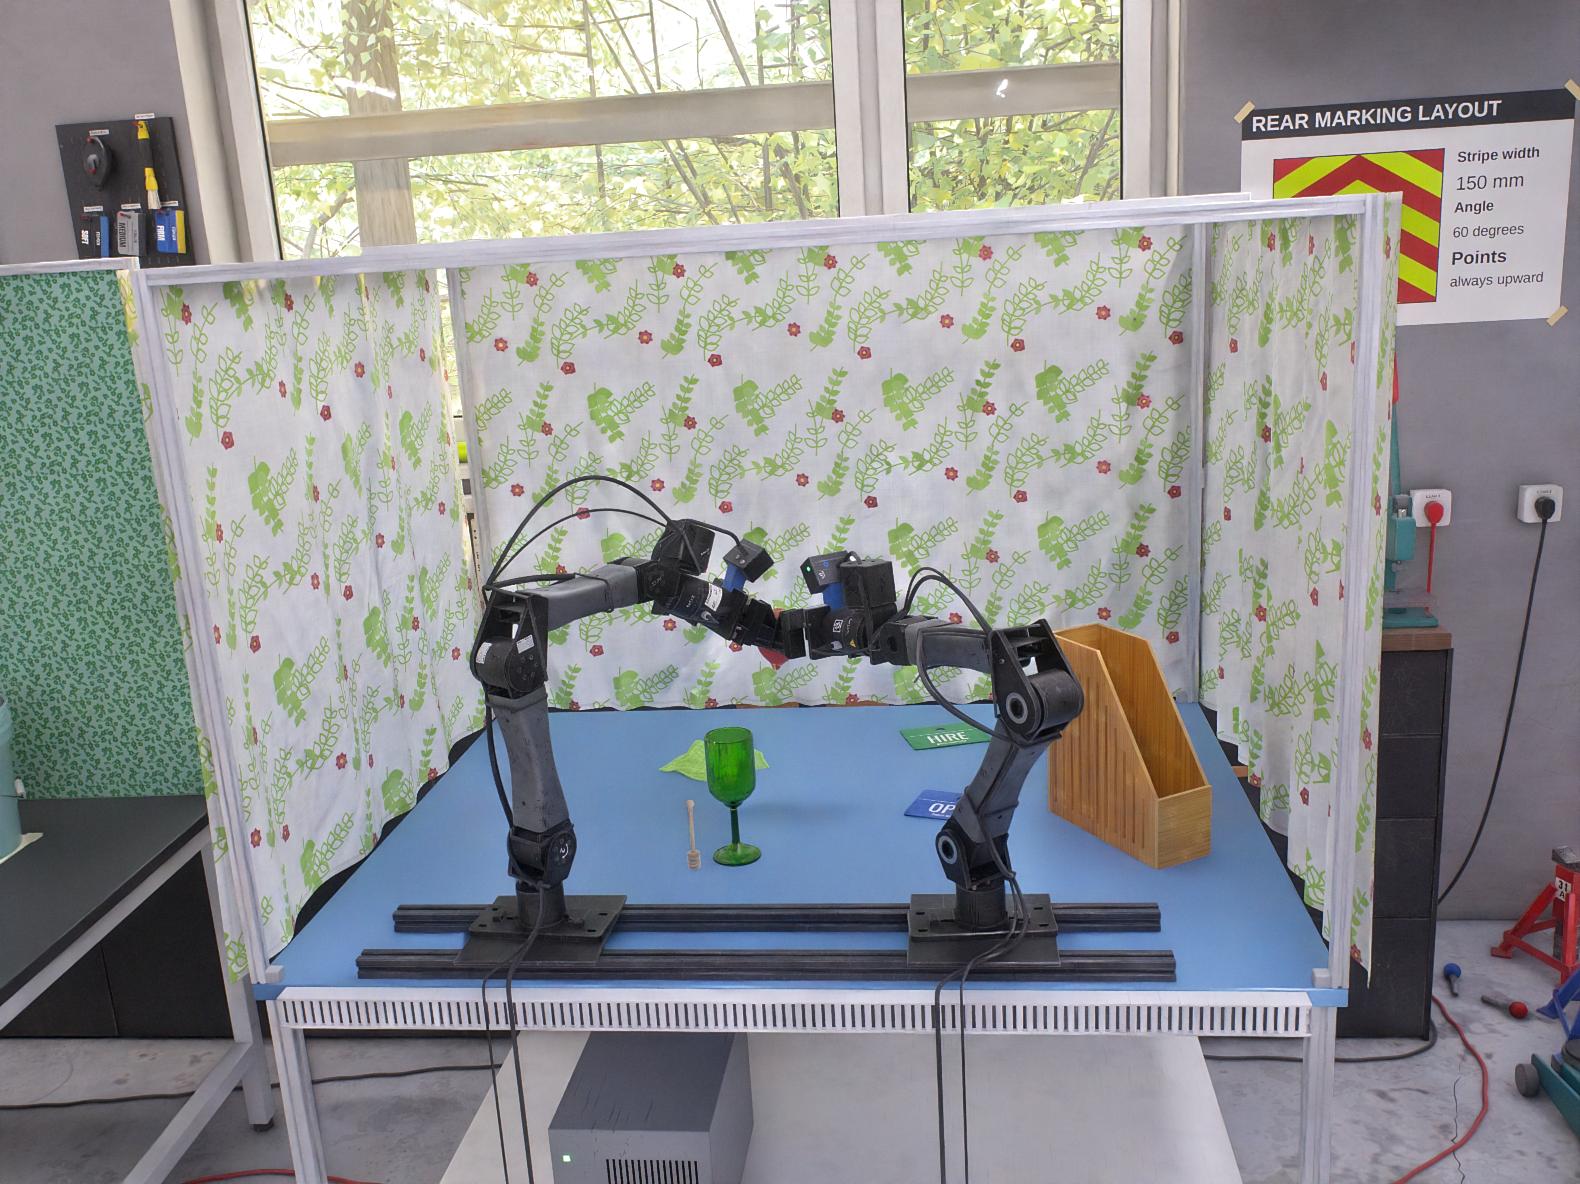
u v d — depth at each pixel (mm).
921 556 2771
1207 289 3310
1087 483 2711
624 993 1814
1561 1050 2881
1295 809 2005
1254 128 3210
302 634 2099
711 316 2702
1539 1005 3252
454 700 2766
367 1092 3191
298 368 2126
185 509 1725
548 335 2739
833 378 2702
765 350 2705
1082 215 1521
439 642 2692
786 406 2732
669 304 2703
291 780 2088
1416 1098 2943
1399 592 2996
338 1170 2923
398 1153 2966
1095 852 2127
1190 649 2722
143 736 2901
